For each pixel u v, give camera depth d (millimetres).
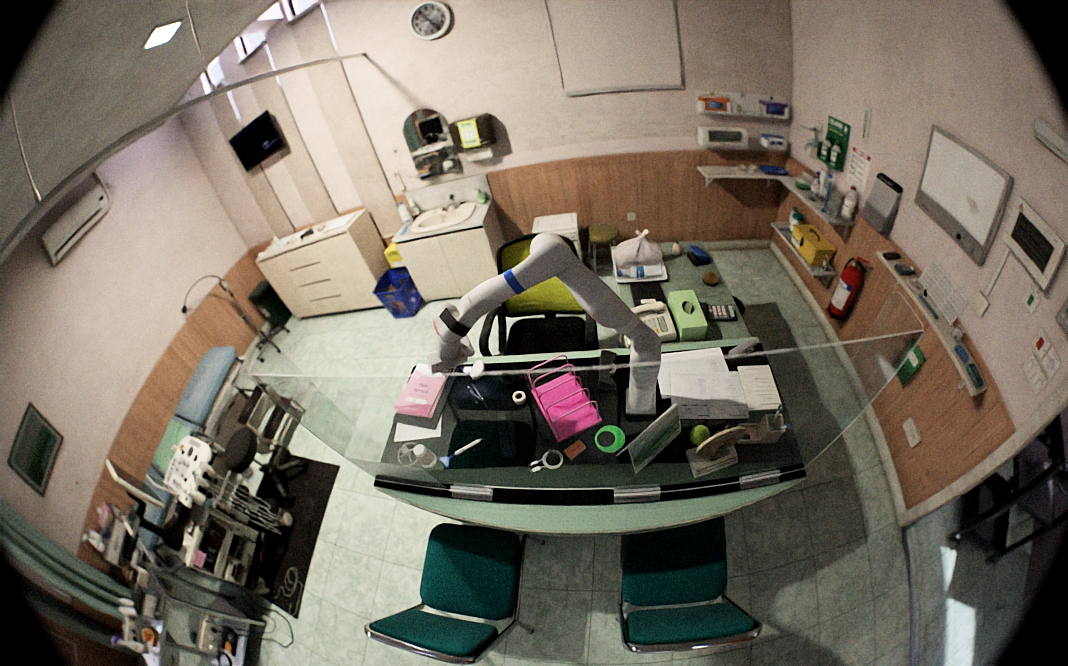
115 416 1341
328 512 1773
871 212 1175
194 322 2492
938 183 617
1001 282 344
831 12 817
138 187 1568
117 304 1481
